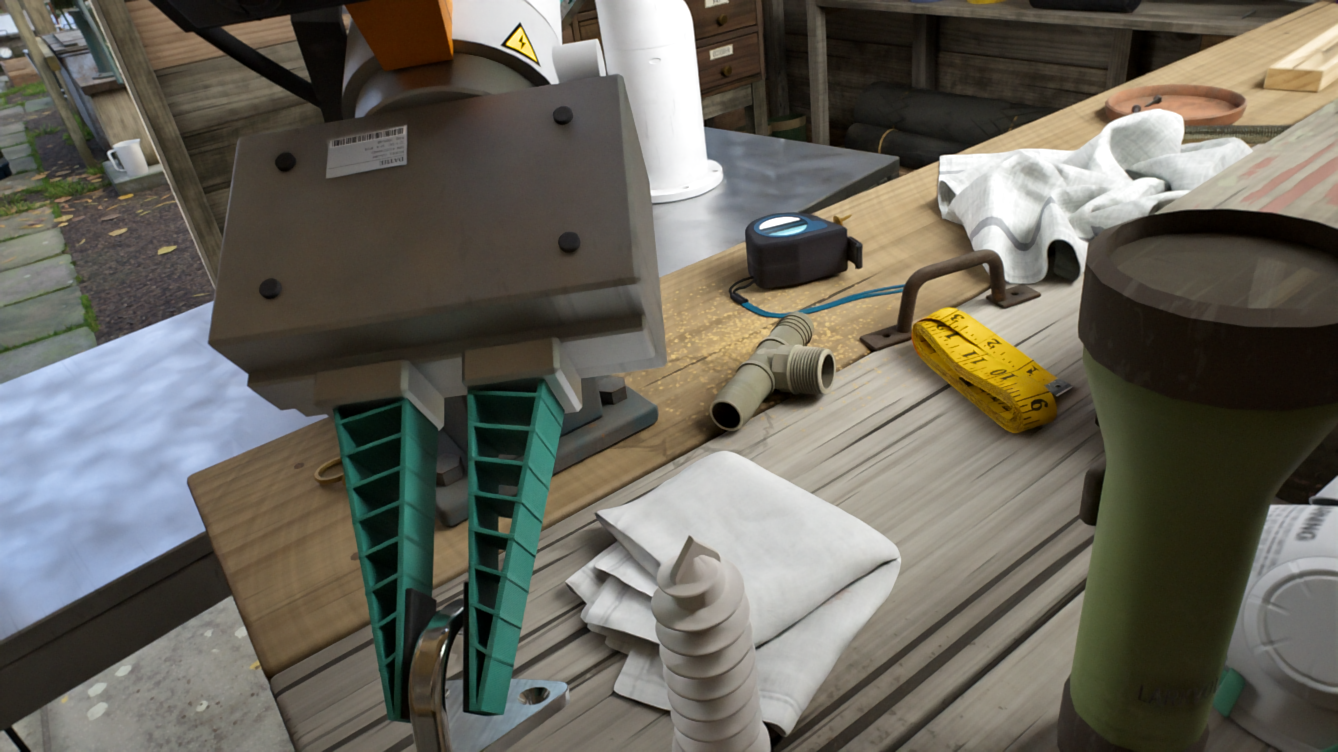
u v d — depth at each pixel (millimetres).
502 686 228
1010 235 602
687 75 898
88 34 4203
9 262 3618
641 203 270
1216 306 178
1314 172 418
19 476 622
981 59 2255
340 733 334
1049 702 308
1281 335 173
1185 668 238
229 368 727
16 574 527
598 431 463
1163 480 209
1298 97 819
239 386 698
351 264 250
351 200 260
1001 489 405
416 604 230
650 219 296
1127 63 1914
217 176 2039
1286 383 177
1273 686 282
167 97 1923
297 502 464
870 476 425
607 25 874
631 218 244
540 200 251
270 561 425
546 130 261
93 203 4234
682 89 899
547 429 251
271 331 244
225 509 467
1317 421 185
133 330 2867
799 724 312
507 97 268
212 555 550
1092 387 217
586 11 2020
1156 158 631
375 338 251
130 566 520
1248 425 186
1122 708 253
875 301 576
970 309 552
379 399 248
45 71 4528
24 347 2852
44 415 696
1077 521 381
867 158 978
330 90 315
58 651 502
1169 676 241
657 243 842
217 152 2018
